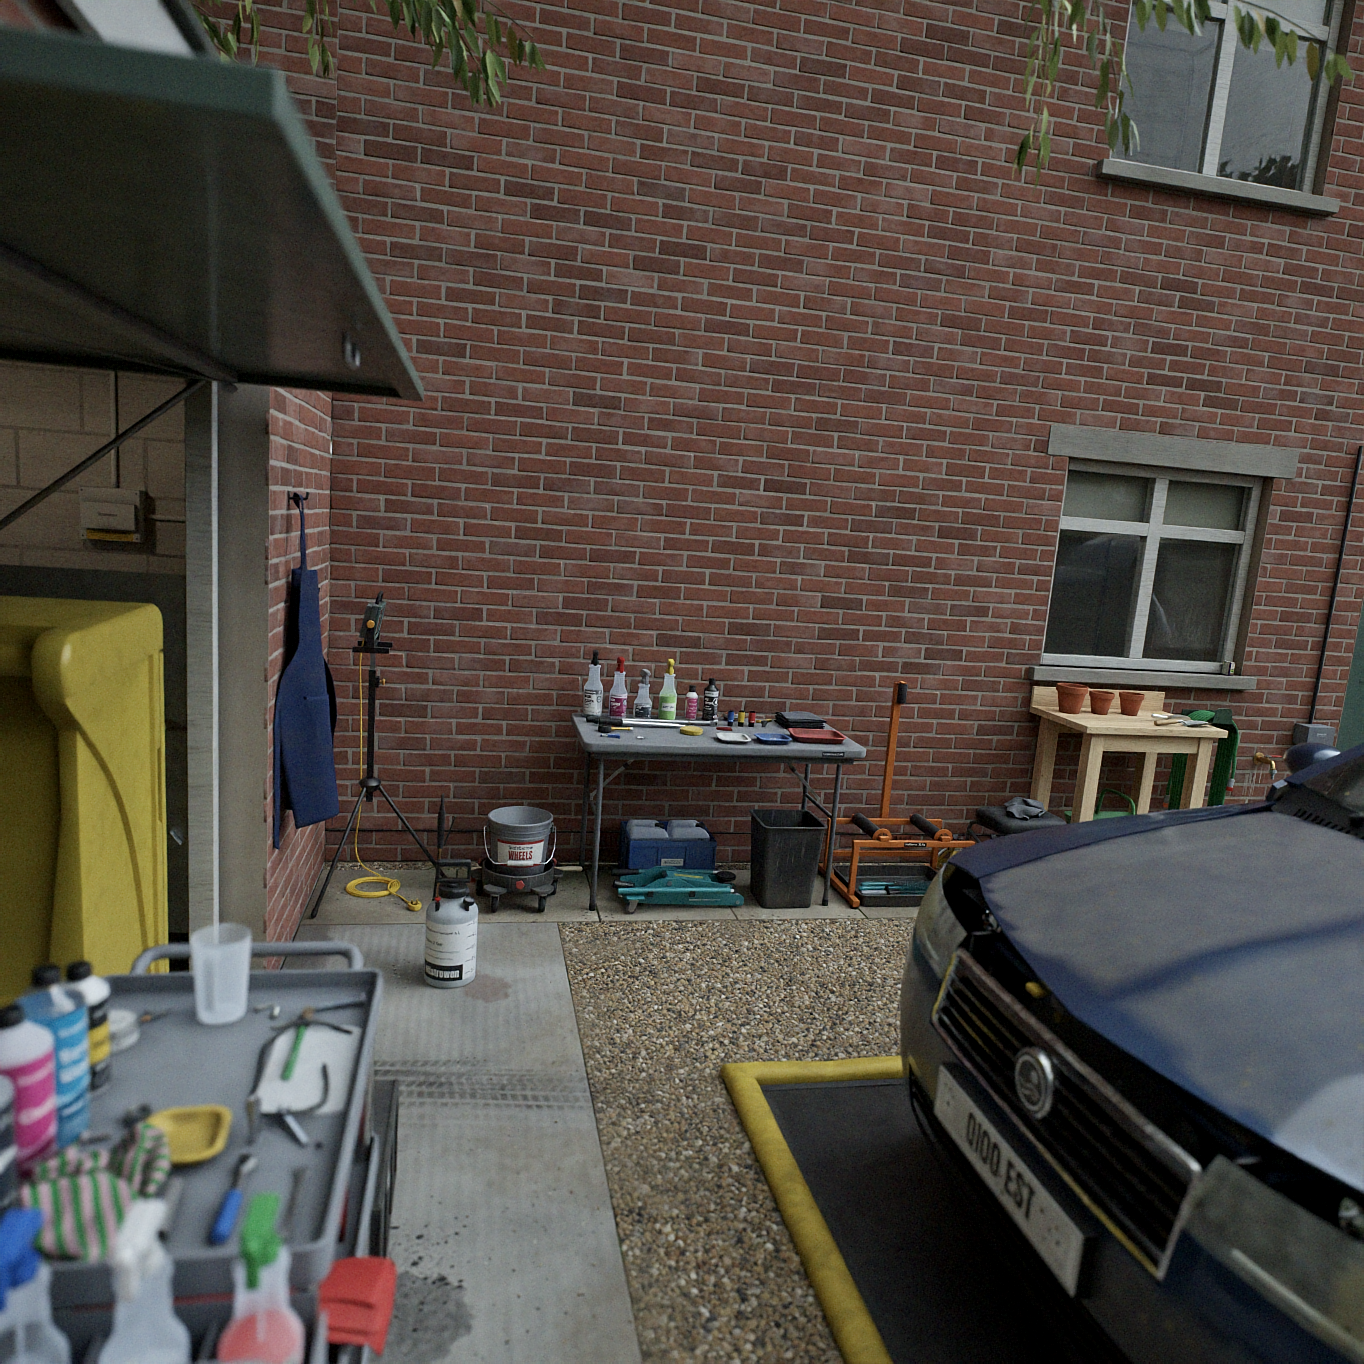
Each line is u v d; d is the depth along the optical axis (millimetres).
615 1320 2069
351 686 4403
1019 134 4575
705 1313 2109
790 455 4620
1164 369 4934
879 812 5047
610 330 4358
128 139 938
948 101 4481
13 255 1447
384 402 4222
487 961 3651
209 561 2935
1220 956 1929
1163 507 5152
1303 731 5411
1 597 2638
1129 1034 1779
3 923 2375
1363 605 5524
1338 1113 1508
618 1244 2287
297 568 3373
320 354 2307
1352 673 5591
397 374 2356
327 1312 1358
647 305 4371
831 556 4751
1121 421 4934
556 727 4625
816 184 4428
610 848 4784
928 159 4510
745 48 4265
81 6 1382
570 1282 2162
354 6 3937
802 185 4417
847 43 4349
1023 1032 1989
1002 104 4533
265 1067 1480
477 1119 2709
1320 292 5033
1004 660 5040
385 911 4023
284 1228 1154
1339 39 4879
